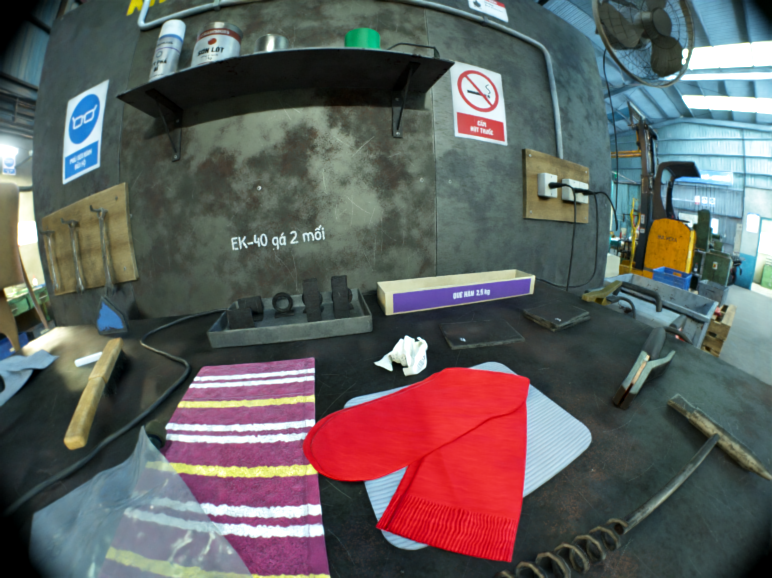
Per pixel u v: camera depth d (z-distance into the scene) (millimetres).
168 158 406
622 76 4006
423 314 476
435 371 301
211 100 391
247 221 517
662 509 70
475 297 520
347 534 113
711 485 58
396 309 478
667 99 3914
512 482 138
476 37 506
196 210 470
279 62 329
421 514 123
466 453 171
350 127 520
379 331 413
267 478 146
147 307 481
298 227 556
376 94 508
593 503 104
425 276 677
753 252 2170
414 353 325
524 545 93
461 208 651
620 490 104
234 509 112
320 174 535
